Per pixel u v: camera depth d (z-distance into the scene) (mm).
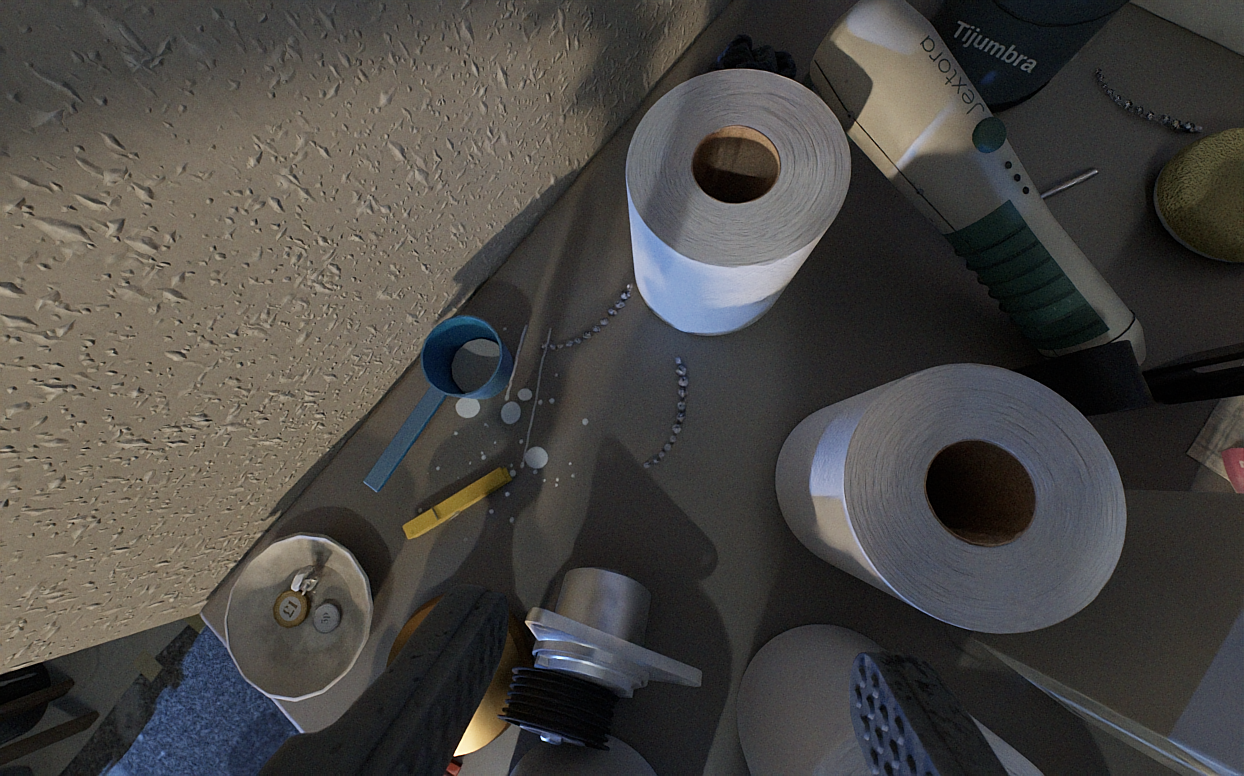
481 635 77
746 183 239
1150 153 288
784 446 270
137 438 188
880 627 254
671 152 206
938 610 164
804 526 233
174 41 125
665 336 295
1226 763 137
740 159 226
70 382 156
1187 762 167
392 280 247
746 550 267
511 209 292
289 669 271
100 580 219
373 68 170
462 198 250
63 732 1108
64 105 116
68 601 212
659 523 274
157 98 129
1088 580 162
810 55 322
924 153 221
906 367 278
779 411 280
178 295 166
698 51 331
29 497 169
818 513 204
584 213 316
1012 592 163
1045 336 247
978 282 258
